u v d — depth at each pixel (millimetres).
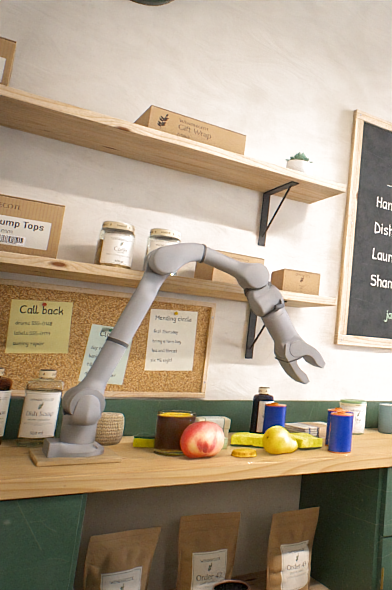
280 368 1779
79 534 1034
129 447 1314
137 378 1501
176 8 1678
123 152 1504
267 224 1799
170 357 1559
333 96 2012
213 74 1732
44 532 984
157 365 1536
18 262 1182
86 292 1440
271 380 1756
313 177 1665
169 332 1564
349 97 2058
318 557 1618
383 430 1845
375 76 2147
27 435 1233
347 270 1950
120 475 1059
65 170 1450
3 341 1324
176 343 1573
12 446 1235
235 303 1706
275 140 1847
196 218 1655
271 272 1792
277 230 1820
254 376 1722
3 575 943
